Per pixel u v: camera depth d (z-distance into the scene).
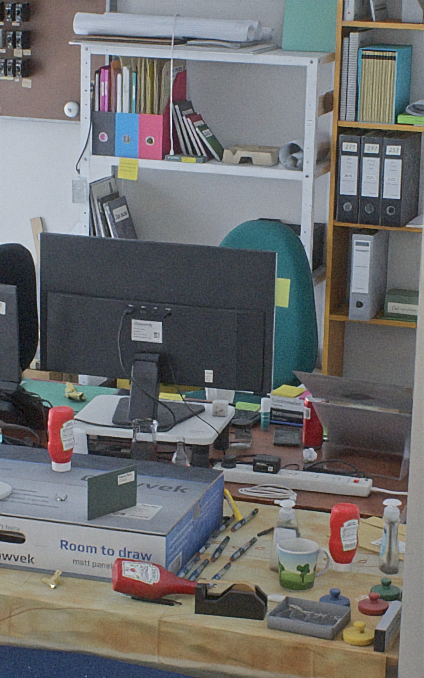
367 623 3.789
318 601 3.901
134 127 6.530
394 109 6.302
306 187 6.358
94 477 3.960
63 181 7.052
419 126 6.283
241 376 4.692
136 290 4.742
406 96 6.463
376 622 3.796
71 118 6.894
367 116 6.341
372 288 6.455
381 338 6.774
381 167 6.328
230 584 3.983
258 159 6.461
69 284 4.792
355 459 4.858
